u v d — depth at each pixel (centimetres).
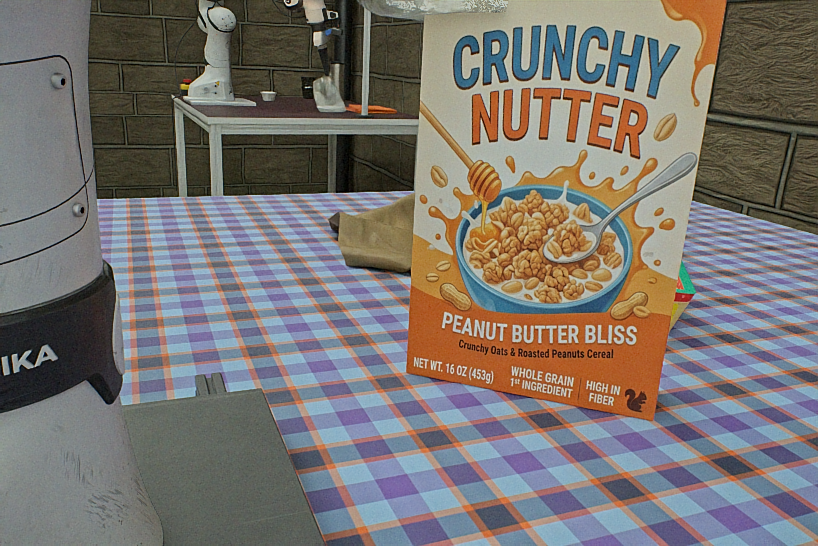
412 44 336.1
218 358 60.6
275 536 34.8
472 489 43.8
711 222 125.1
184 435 43.4
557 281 52.7
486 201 52.9
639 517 41.9
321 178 487.3
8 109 22.5
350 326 69.2
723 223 124.8
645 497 43.8
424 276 56.3
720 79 164.6
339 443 48.3
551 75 48.8
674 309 68.4
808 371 63.8
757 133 156.0
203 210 115.5
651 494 44.2
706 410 55.5
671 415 54.4
